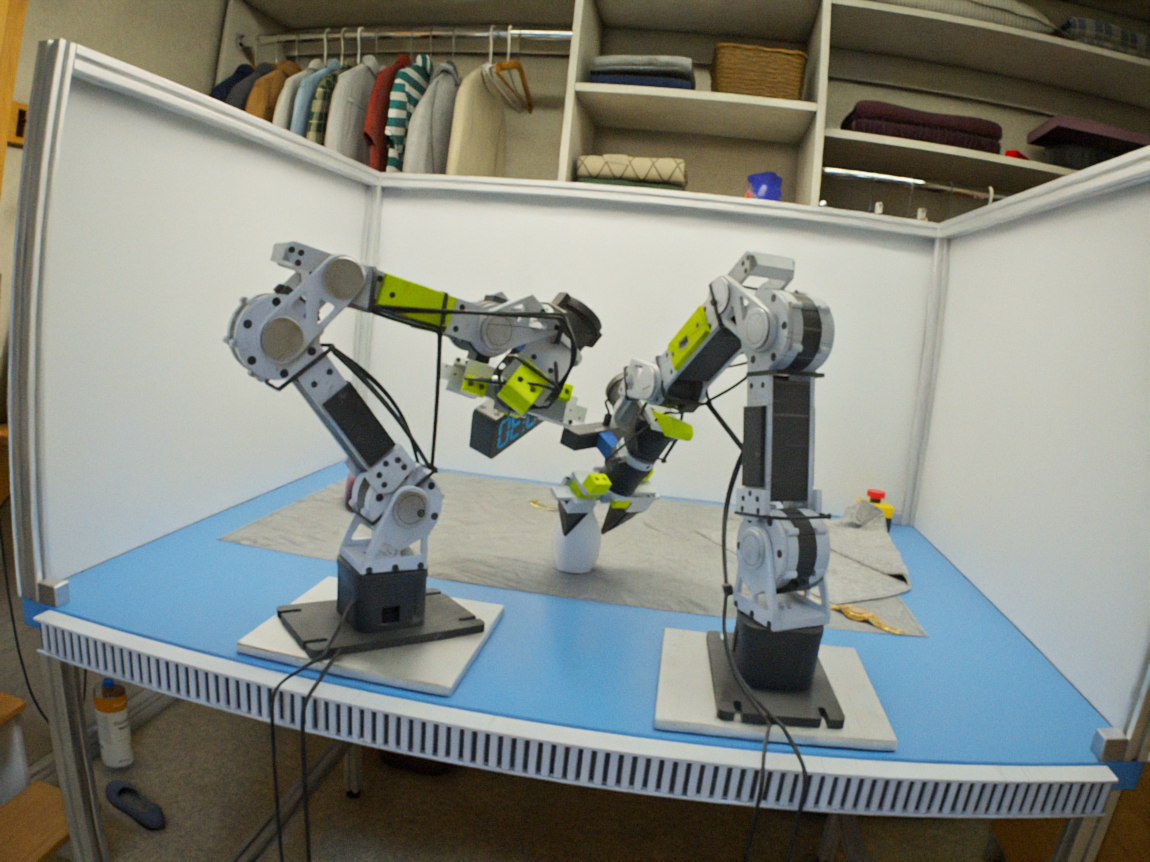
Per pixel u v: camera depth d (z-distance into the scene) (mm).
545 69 2329
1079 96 2059
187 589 942
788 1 1878
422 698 757
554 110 2341
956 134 1853
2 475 1469
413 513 851
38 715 1653
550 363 930
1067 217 1019
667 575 1213
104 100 862
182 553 1066
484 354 880
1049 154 1965
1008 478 1181
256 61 2146
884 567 1313
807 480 838
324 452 1692
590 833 1898
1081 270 971
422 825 1856
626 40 2255
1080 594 888
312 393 777
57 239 829
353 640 818
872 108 1888
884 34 1984
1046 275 1091
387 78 1925
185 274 1112
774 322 803
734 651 844
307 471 1618
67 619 798
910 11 1806
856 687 830
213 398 1235
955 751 711
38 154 745
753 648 796
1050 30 1776
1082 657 852
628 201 1672
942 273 1596
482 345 870
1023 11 1777
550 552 1275
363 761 2111
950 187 1898
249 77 2015
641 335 1726
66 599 832
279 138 1280
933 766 688
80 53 765
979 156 1829
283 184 1365
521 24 2293
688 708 763
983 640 1014
